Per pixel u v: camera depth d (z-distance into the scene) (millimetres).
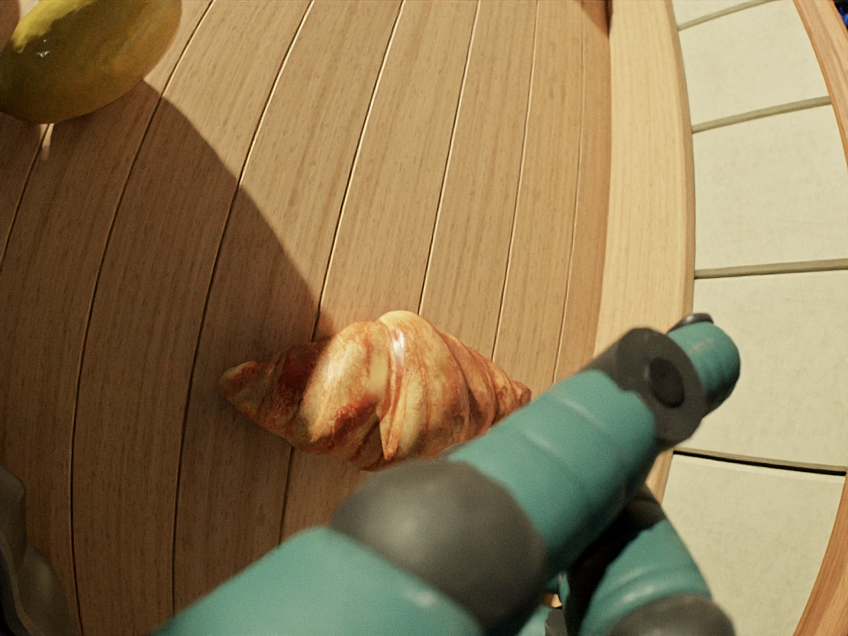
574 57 289
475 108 242
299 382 169
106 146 150
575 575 54
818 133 177
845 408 152
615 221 288
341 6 202
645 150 274
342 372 171
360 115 208
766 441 188
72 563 137
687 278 241
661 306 247
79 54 101
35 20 86
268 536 184
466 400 185
